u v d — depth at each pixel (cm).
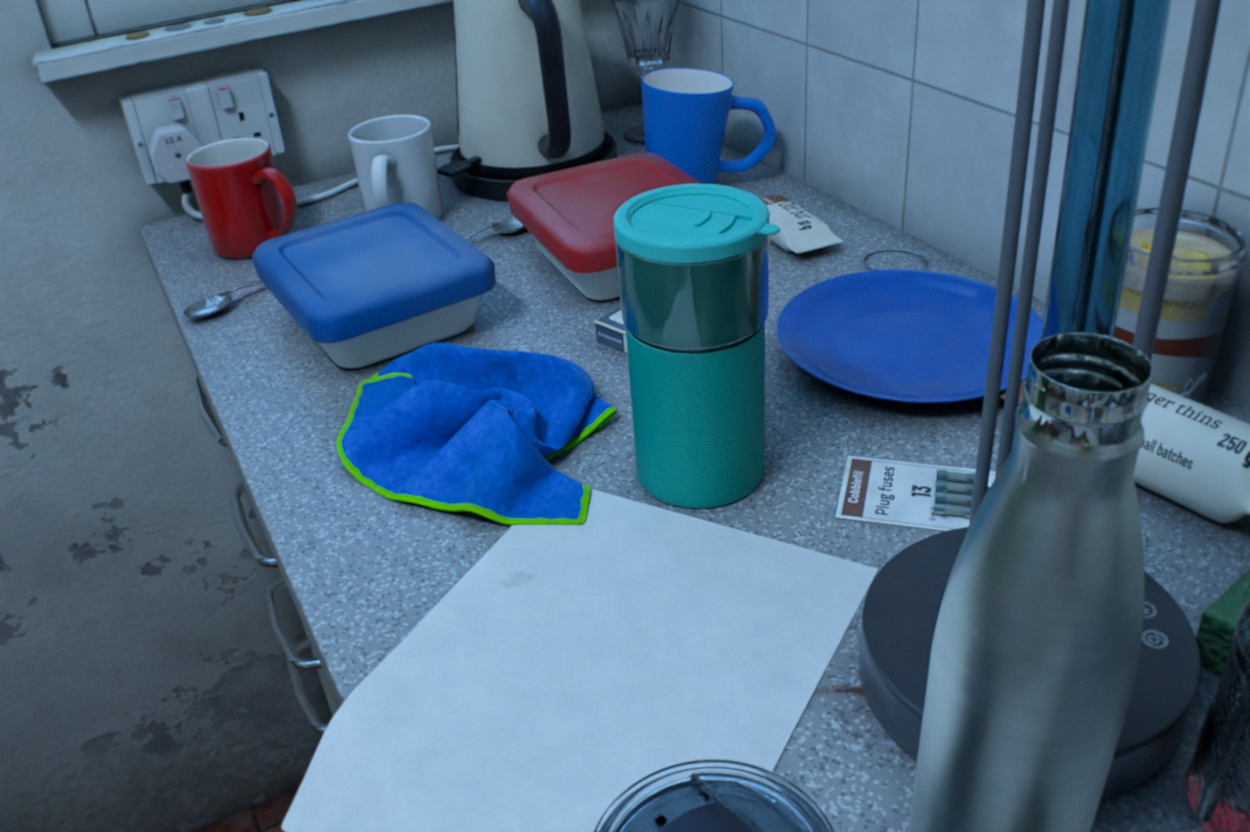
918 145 94.5
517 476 68.5
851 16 96.8
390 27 118.3
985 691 36.1
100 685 138.0
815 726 53.2
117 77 107.2
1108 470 31.8
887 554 63.3
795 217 98.7
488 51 106.0
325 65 116.8
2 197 106.9
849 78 99.8
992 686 35.8
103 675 137.5
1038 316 81.3
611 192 96.5
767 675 56.0
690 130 104.2
